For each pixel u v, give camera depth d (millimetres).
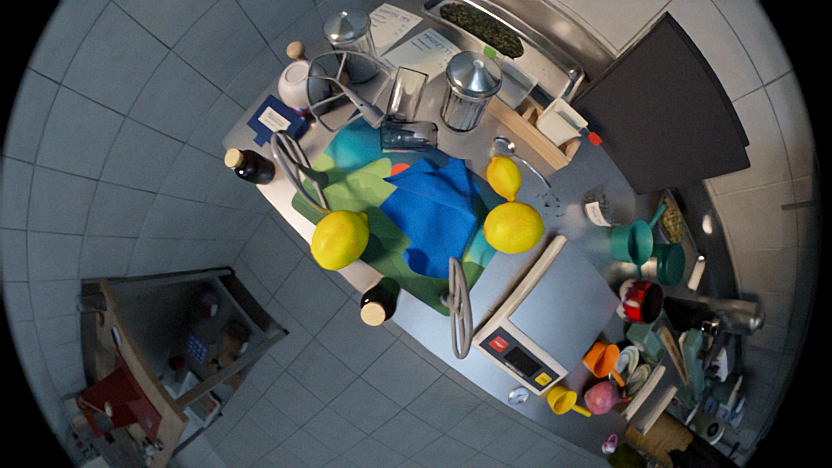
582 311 340
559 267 346
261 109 400
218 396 1032
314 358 1261
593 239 392
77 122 168
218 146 712
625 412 280
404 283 390
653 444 234
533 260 392
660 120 239
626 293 338
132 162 409
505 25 421
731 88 119
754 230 178
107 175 336
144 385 380
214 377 633
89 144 234
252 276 1298
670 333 305
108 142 296
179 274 889
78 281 297
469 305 247
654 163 303
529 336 340
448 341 386
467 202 371
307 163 367
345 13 275
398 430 1221
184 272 921
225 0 347
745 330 158
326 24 285
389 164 403
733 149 129
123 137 339
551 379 344
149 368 411
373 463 1200
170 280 782
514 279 391
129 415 333
